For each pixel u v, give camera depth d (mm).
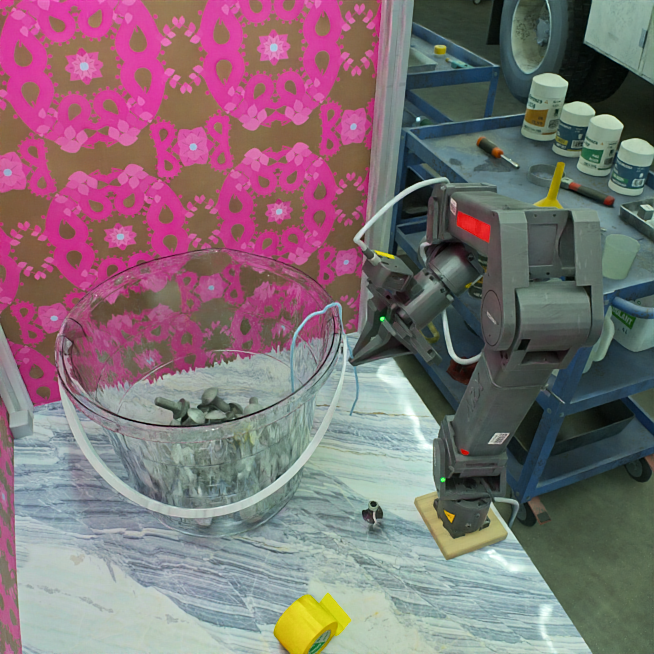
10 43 630
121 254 832
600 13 3519
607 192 1675
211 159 795
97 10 644
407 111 3019
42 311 843
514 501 799
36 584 716
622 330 1680
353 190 902
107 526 781
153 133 748
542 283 515
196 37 699
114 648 662
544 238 517
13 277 797
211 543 766
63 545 758
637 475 1919
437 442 726
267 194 855
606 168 1734
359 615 700
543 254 522
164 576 731
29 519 785
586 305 499
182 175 794
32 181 731
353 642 676
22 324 844
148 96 720
